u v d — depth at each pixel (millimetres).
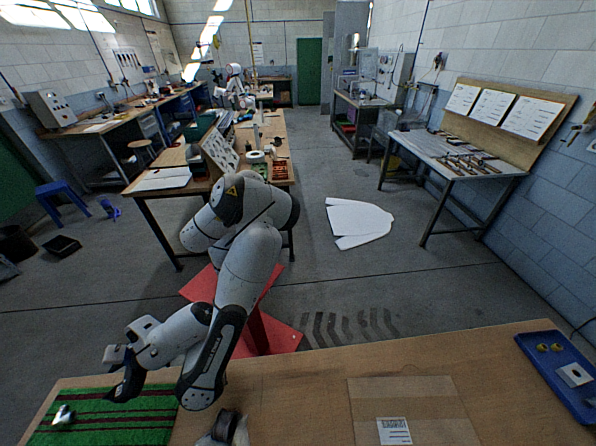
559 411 537
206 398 435
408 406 554
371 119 3745
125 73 4248
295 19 6519
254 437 519
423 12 2781
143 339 487
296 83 7582
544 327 702
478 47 2075
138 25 4801
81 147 3196
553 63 1514
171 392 588
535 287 1761
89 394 586
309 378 612
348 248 2185
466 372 612
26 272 2043
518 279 1858
